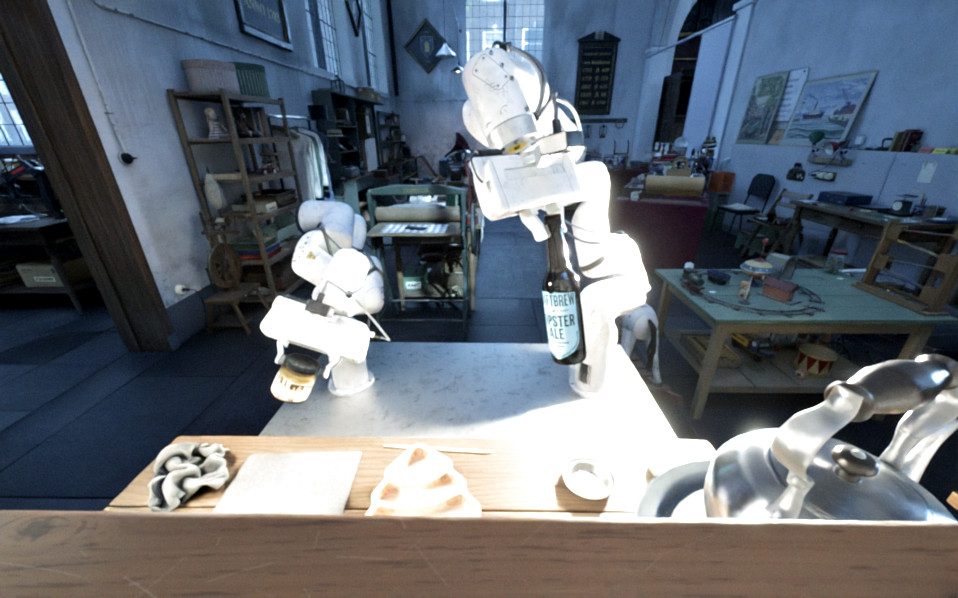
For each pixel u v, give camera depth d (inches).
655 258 153.18
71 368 99.04
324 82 205.94
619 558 4.53
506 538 4.77
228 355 104.26
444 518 5.03
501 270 165.77
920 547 4.62
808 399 85.45
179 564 4.51
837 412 9.61
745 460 12.80
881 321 67.90
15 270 131.44
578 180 23.43
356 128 227.22
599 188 34.39
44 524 4.98
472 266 120.98
